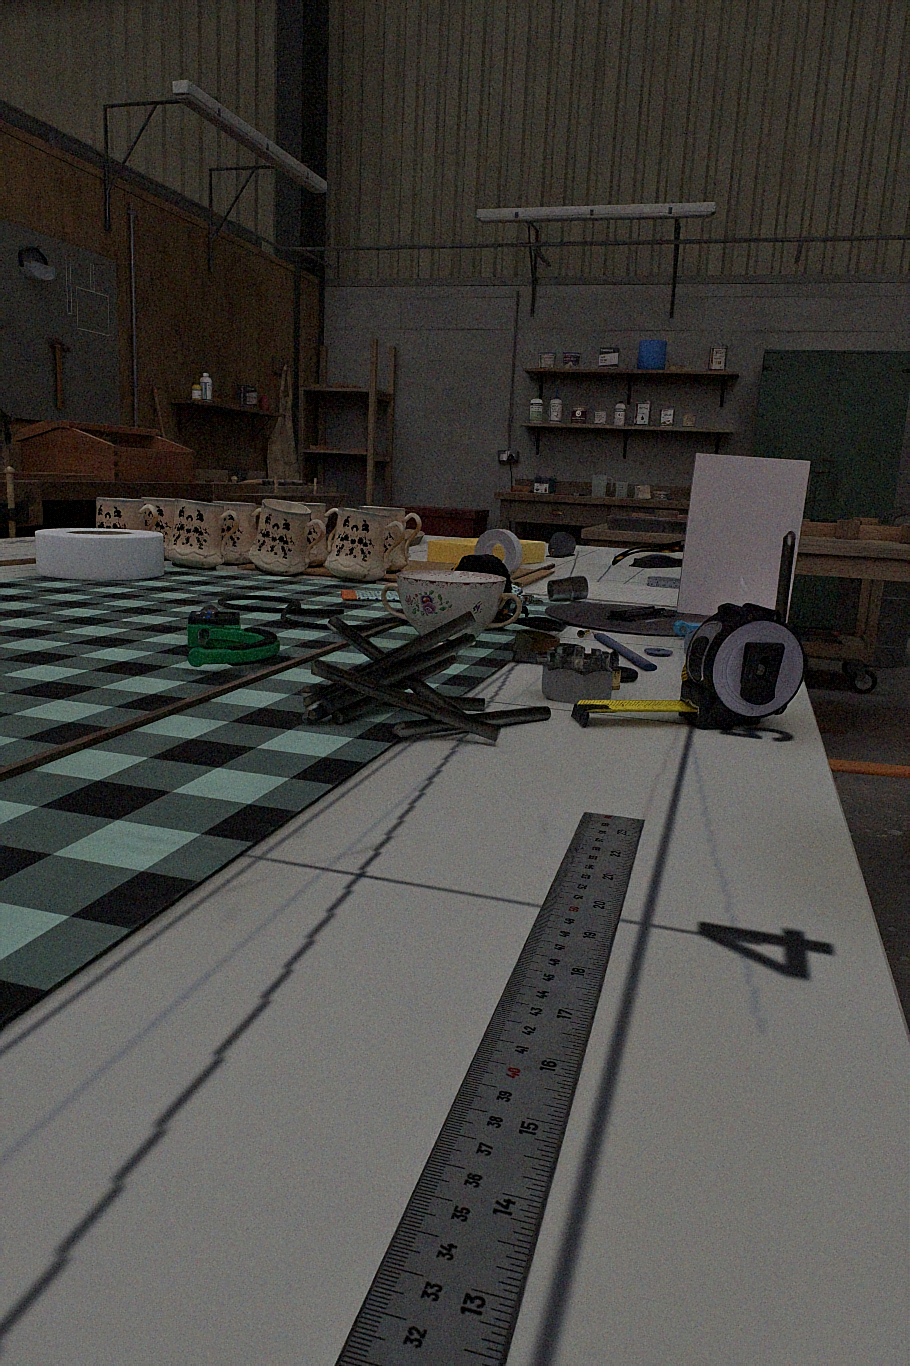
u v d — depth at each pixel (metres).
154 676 0.661
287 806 0.420
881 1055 0.260
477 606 0.800
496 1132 0.220
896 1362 0.168
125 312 5.120
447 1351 0.164
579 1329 0.171
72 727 0.526
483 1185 0.203
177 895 0.328
